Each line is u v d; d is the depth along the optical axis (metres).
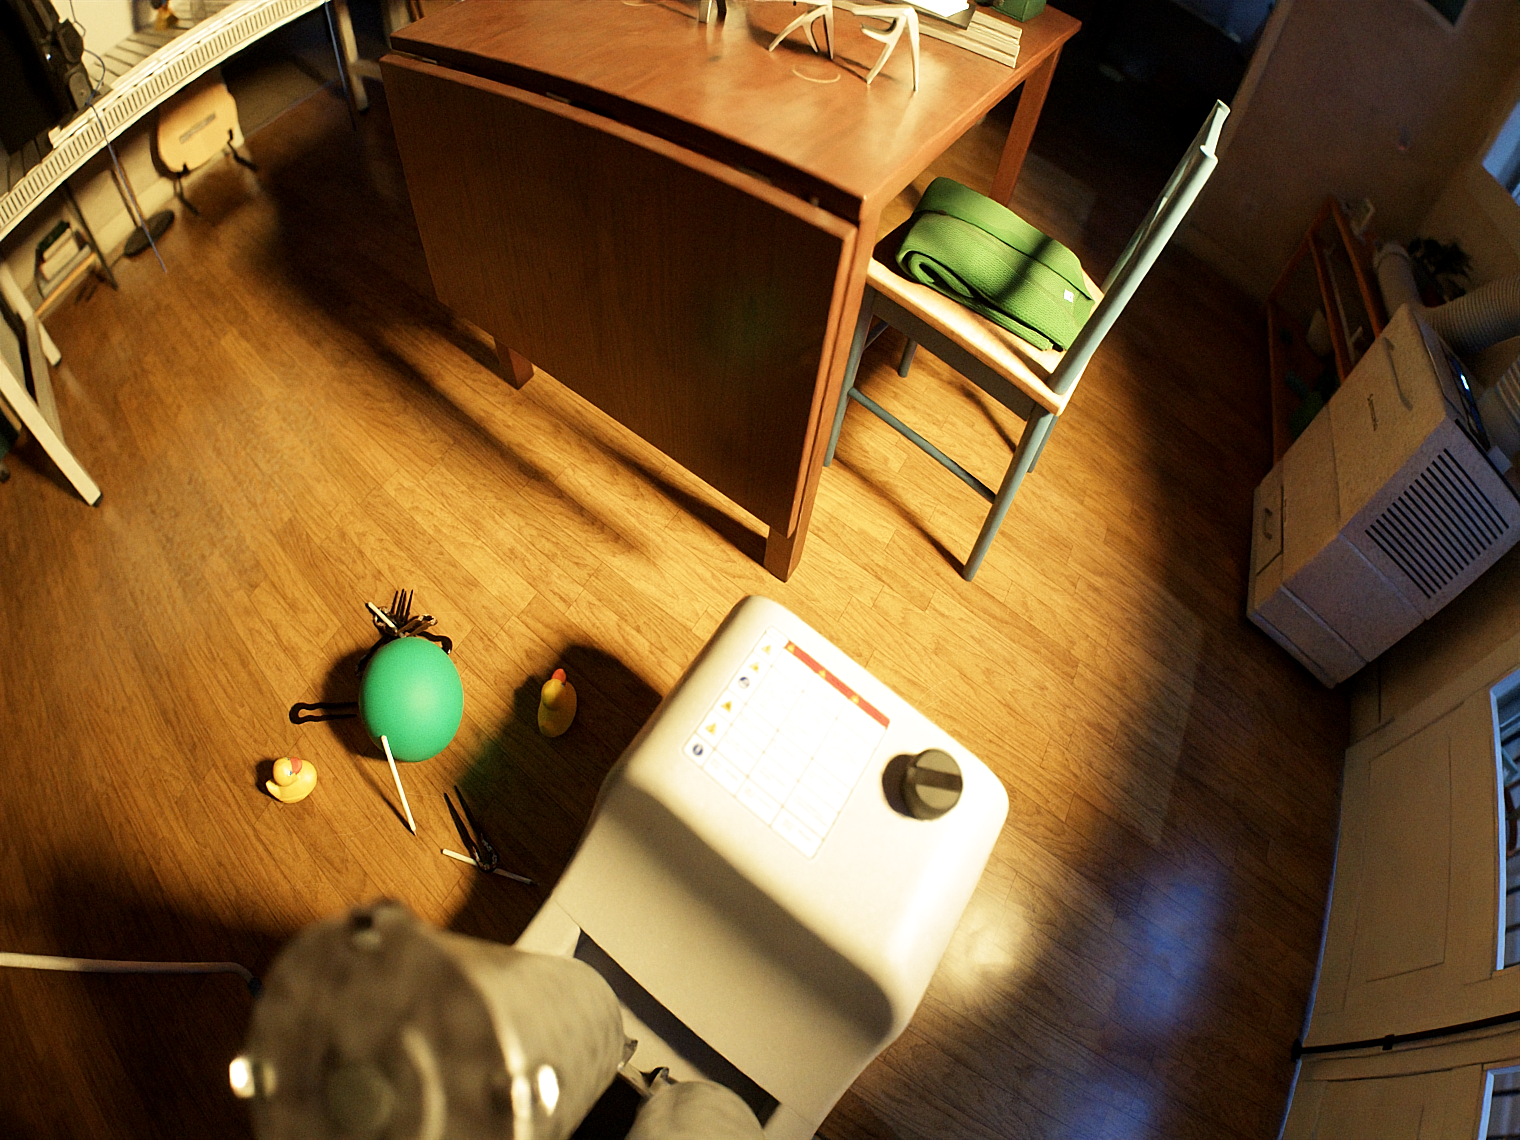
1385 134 1.329
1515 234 0.825
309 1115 0.198
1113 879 0.994
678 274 0.706
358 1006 0.229
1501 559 0.803
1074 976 0.910
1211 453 1.566
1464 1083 0.425
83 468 1.018
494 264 0.913
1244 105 1.650
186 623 0.996
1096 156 2.464
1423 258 1.243
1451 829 0.710
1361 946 0.818
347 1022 0.222
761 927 0.642
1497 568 0.811
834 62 0.714
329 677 1.004
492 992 0.249
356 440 1.255
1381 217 1.512
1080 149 2.466
